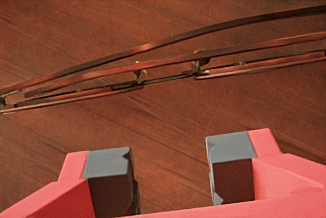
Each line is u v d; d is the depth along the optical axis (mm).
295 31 221
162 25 238
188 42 234
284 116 222
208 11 232
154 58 239
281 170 103
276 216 72
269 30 224
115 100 244
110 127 244
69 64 251
